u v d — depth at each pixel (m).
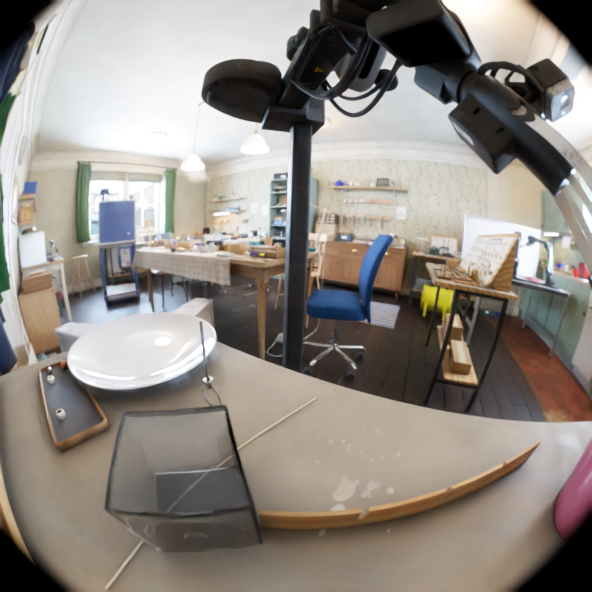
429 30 0.068
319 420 0.228
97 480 0.105
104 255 3.556
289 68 0.242
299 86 0.216
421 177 3.110
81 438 0.136
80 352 0.261
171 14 0.620
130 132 2.516
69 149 2.232
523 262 2.044
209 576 0.060
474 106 0.096
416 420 0.214
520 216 2.337
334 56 0.179
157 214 4.542
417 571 0.054
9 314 0.709
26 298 1.098
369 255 1.519
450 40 0.069
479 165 2.518
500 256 0.902
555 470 0.066
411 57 0.109
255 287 3.879
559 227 1.599
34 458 0.081
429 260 3.350
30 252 1.393
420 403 1.212
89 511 0.072
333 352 1.711
